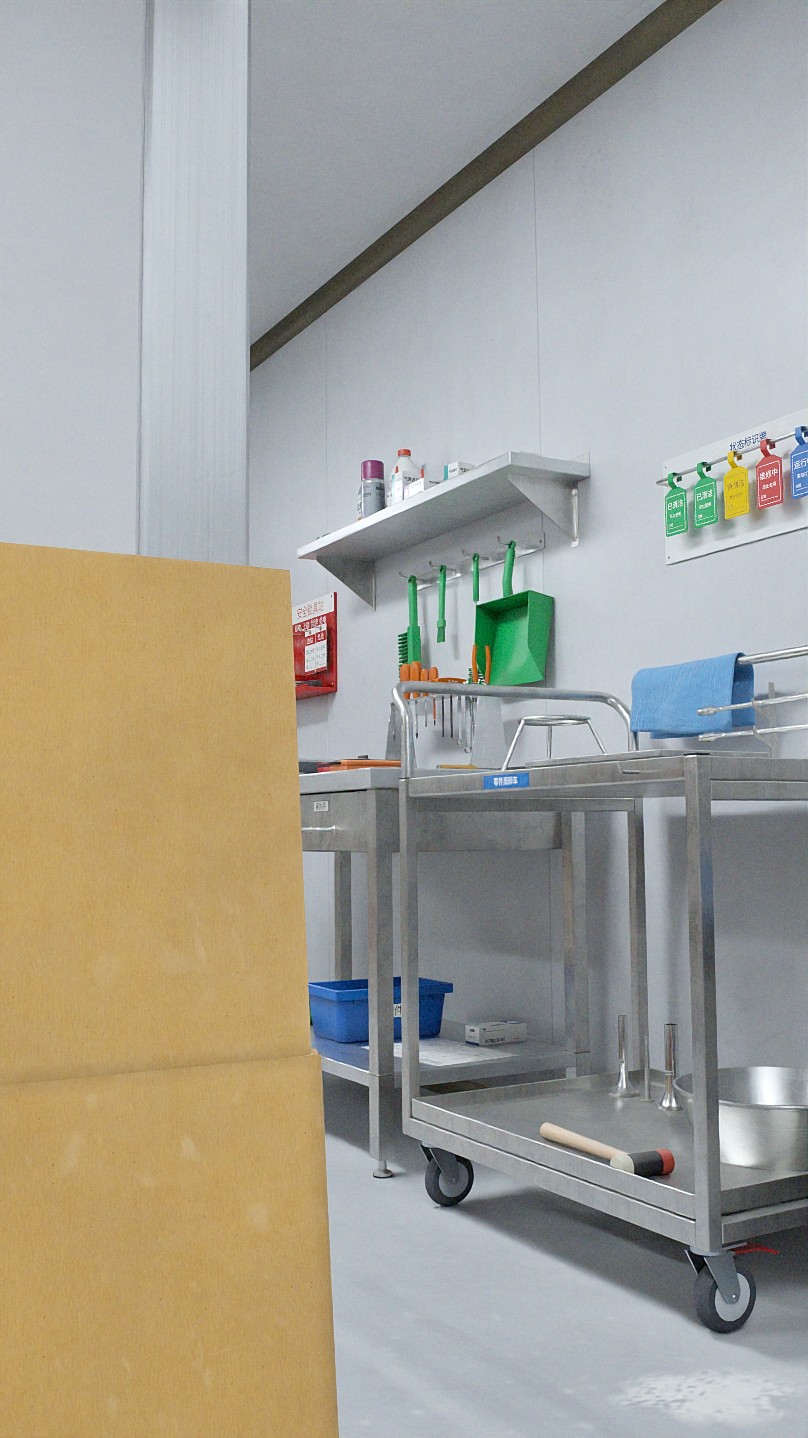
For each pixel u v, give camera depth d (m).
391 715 3.443
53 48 0.538
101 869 0.471
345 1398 1.528
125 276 0.546
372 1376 1.591
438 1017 3.024
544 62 2.905
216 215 0.568
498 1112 2.343
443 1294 1.877
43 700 0.471
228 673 0.509
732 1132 1.921
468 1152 2.153
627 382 2.837
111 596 0.491
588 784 1.912
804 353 2.388
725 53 2.593
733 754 1.898
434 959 3.464
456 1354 1.657
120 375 0.542
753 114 2.519
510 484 3.000
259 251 3.853
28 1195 0.439
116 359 0.541
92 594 0.487
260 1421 0.464
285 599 0.527
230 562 0.559
